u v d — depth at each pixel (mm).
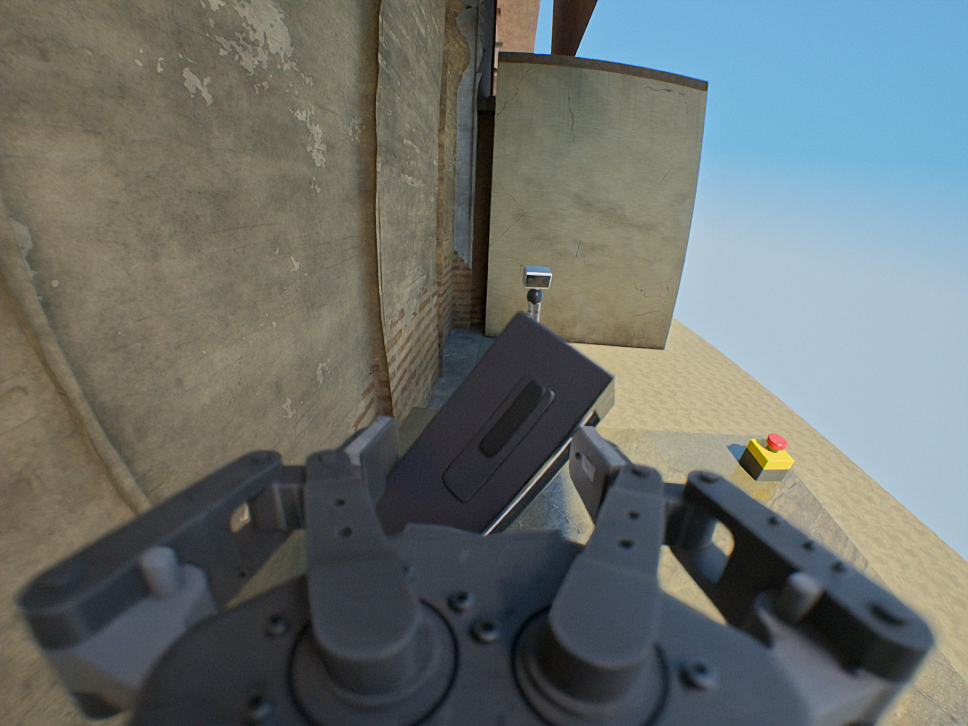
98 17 185
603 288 2828
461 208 2783
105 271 274
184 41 296
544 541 53
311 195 734
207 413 471
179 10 272
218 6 324
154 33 252
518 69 2101
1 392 147
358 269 1079
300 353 773
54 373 192
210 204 431
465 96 2354
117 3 197
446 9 1333
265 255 599
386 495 104
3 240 140
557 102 2195
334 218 875
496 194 2566
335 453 78
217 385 498
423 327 1794
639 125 2200
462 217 2818
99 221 256
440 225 1895
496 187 2541
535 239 2702
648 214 2510
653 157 2299
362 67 813
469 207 2779
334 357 961
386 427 107
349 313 1044
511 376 99
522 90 2176
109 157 250
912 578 719
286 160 604
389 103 945
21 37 131
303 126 632
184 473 410
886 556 833
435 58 1336
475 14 2022
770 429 1784
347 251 983
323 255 838
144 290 334
